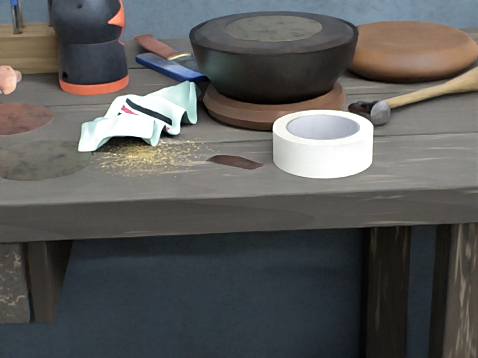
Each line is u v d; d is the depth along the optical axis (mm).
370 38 1414
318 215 1044
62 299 1775
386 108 1198
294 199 1035
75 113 1273
